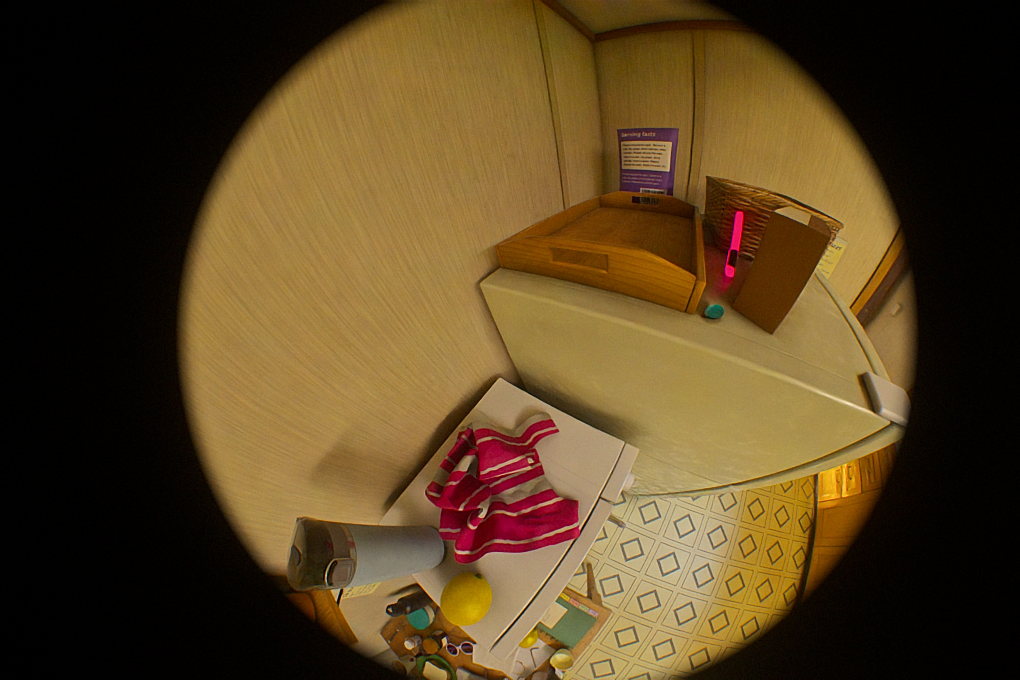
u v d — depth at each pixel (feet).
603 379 1.013
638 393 0.923
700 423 0.795
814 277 0.708
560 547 0.741
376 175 0.559
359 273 0.667
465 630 0.393
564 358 1.087
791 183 1.017
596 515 0.842
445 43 0.379
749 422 0.597
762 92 0.602
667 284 0.646
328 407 0.645
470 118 0.748
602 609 1.194
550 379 1.391
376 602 0.780
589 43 0.985
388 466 0.994
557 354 1.099
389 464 1.000
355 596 0.589
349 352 0.712
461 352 1.352
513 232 1.395
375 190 0.586
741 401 0.569
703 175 1.631
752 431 0.612
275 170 0.230
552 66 0.901
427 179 0.755
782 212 0.358
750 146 1.081
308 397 0.555
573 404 1.487
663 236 1.138
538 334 1.066
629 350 0.764
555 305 0.833
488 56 0.567
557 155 1.444
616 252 0.684
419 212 0.800
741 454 0.747
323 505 0.580
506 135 0.980
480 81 0.647
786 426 0.476
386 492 0.989
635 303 0.750
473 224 1.094
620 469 0.999
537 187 1.414
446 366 1.269
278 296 0.394
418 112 0.540
